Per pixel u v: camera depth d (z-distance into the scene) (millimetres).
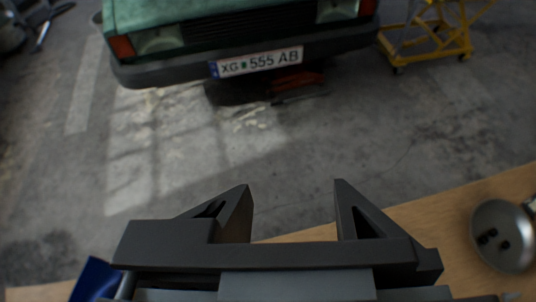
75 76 2146
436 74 2038
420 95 1924
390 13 2489
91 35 2454
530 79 2013
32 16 2775
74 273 1325
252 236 1424
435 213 553
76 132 1828
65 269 1335
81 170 1662
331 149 1697
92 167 1672
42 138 1810
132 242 82
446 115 1821
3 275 1297
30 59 2322
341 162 1646
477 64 2103
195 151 1716
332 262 69
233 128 1805
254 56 1459
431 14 2490
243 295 68
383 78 2019
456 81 1997
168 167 1659
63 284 491
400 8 2538
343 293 65
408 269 68
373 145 1705
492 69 2071
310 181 1584
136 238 83
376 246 70
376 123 1796
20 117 1932
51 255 1373
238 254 74
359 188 1552
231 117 1857
